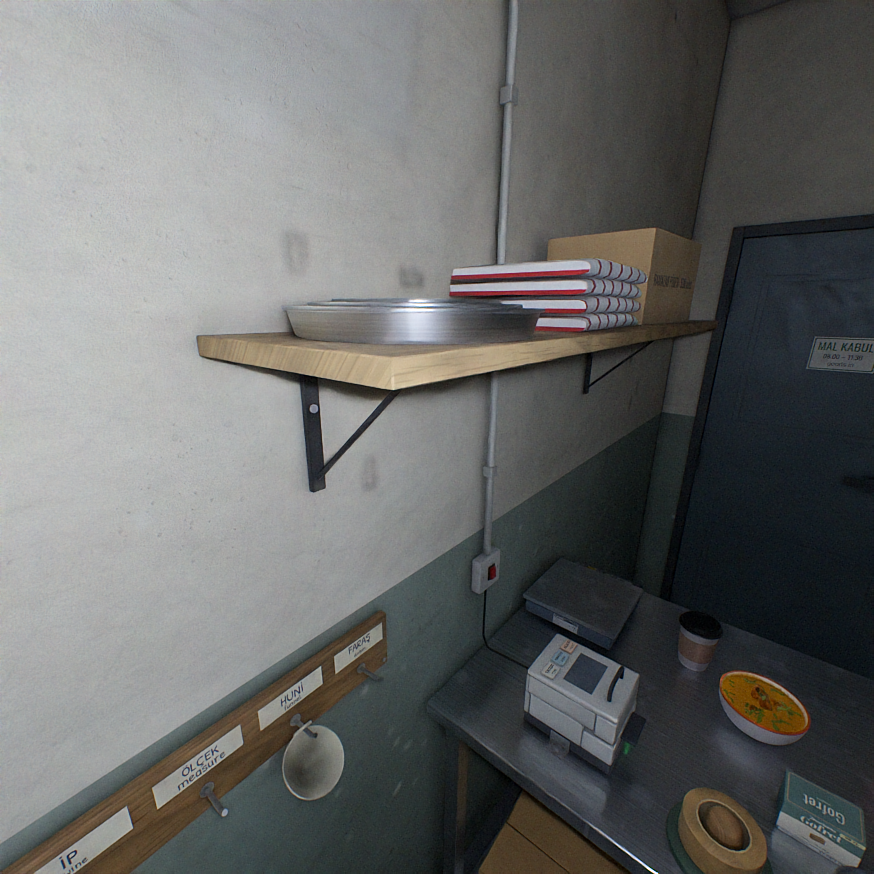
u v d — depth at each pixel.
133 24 0.380
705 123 1.752
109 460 0.430
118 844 0.495
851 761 0.868
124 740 0.497
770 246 1.794
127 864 0.508
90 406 0.410
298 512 0.616
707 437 2.099
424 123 0.648
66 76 0.355
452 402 0.842
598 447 1.568
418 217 0.677
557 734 0.883
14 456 0.377
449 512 0.912
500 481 1.056
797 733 0.853
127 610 0.471
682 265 0.929
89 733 0.468
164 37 0.397
